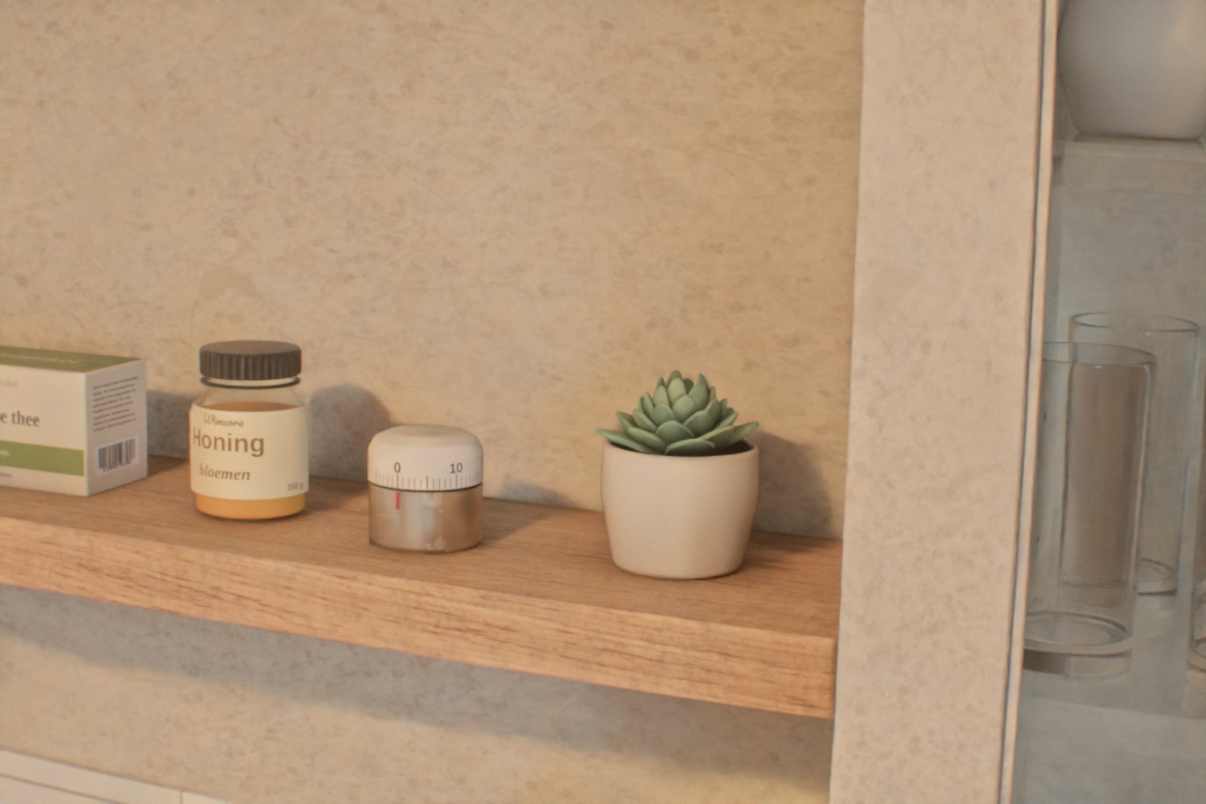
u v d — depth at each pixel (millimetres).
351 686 1361
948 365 833
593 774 1300
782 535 1217
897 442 846
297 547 1157
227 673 1400
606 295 1252
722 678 1034
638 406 1135
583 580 1107
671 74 1216
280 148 1326
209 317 1365
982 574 839
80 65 1380
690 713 1268
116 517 1212
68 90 1386
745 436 1229
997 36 806
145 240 1377
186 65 1346
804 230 1198
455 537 1154
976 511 836
